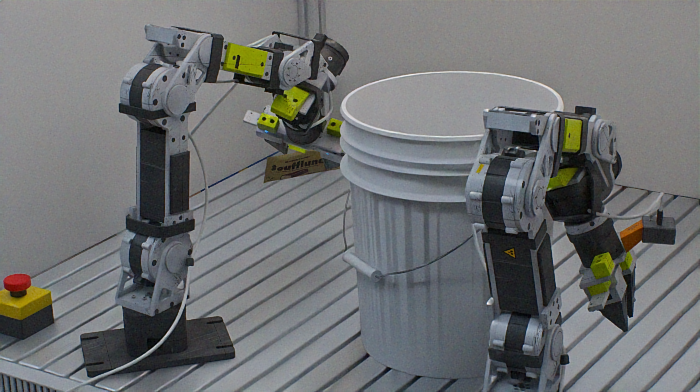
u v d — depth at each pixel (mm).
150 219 2274
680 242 2631
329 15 3114
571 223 2094
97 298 2496
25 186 2536
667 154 2817
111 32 2650
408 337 2199
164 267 2241
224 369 2253
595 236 2070
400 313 2192
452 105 2354
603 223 2072
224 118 2958
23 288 2366
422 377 2211
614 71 2822
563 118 1862
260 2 2994
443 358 2193
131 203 2769
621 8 2776
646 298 2430
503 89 2320
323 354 2287
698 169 2794
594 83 2850
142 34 2719
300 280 2535
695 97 2754
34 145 2538
